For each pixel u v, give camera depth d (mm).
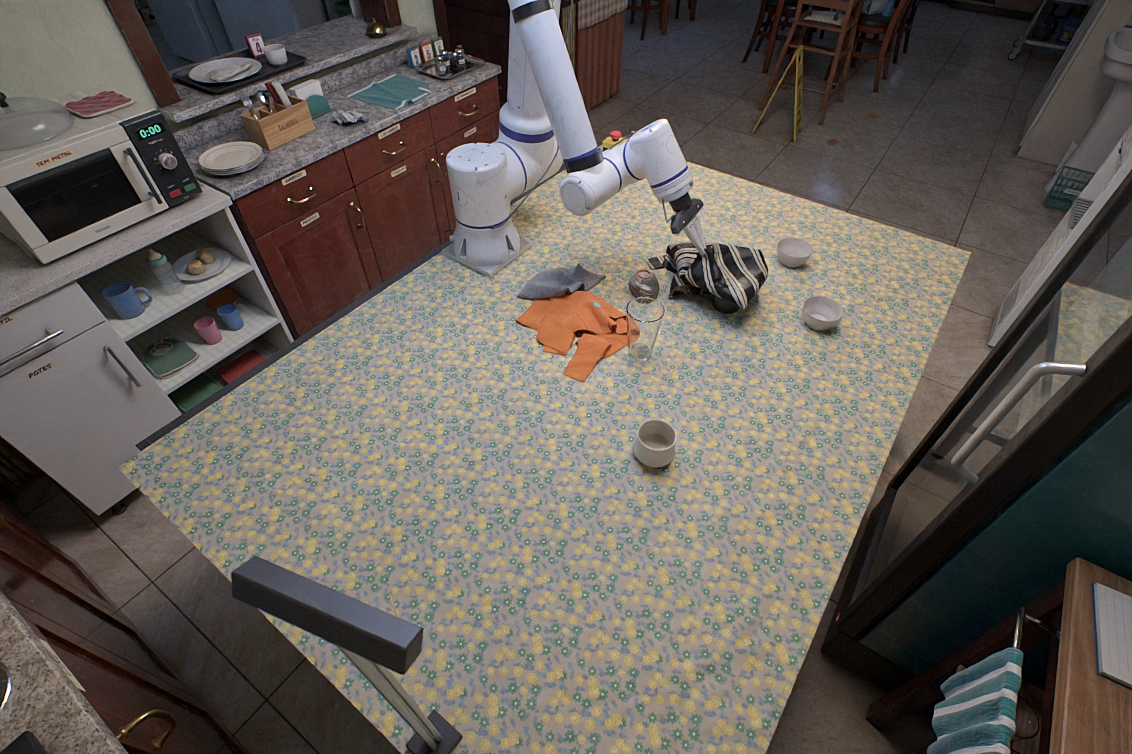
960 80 4801
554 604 996
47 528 1966
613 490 1153
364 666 544
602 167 1340
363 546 1068
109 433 1804
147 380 1833
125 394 1794
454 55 2690
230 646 1708
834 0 3765
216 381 2279
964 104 4462
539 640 955
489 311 1525
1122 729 777
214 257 1991
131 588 1826
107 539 1940
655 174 1340
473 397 1319
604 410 1295
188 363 1995
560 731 866
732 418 1281
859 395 1330
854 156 3861
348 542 1073
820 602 1001
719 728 870
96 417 1751
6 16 1560
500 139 1566
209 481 1162
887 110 4377
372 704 889
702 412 1293
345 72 2410
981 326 2700
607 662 933
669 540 1080
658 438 1223
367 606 462
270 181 1939
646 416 1284
